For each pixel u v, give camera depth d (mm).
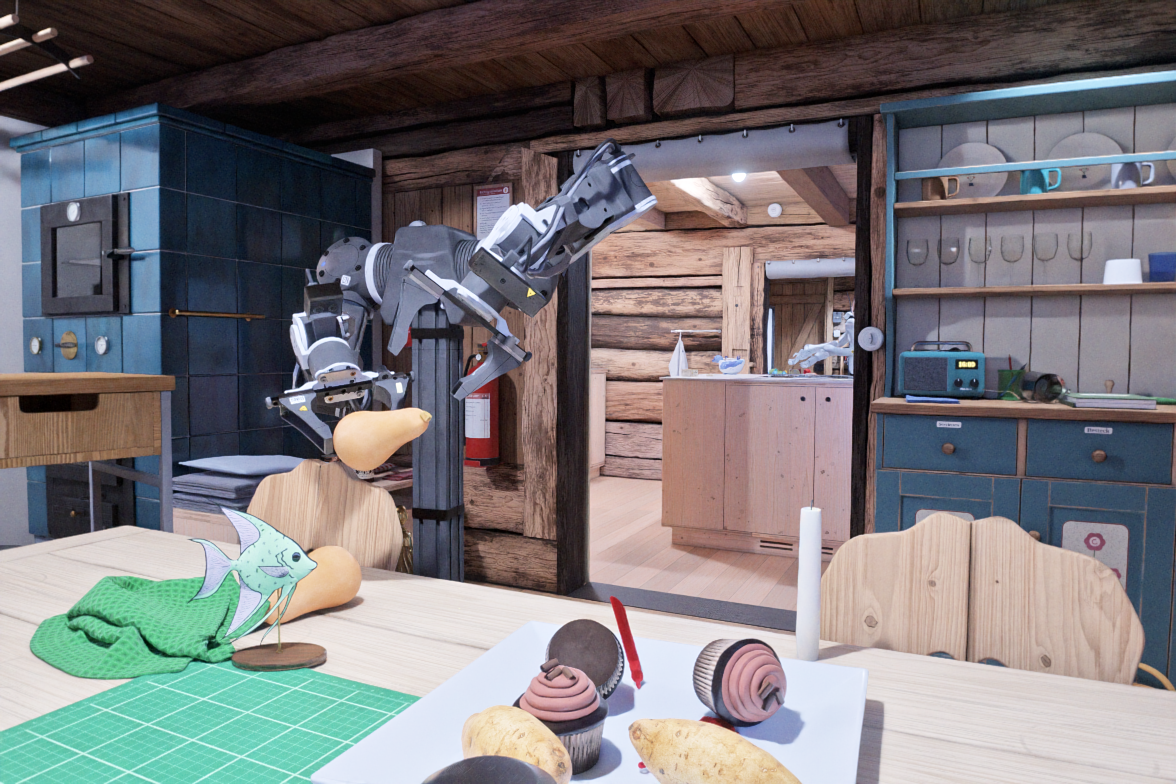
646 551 4090
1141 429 2043
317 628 787
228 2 2499
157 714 586
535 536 3398
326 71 2773
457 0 2499
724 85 2957
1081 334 2447
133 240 2714
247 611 691
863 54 2729
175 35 2754
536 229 865
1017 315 2526
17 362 3141
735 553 4052
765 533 3992
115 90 3331
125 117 2671
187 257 2756
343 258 1254
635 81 3117
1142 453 2044
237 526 685
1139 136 2354
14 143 2990
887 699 628
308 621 807
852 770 464
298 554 690
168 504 1846
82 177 2839
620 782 492
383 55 2660
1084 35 2423
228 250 2913
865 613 779
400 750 506
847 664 701
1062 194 2300
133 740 545
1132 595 2053
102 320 2811
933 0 2454
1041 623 713
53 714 580
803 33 2734
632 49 2906
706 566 3802
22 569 979
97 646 719
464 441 3402
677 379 4145
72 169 2866
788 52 2846
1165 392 2350
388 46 2649
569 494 3332
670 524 4209
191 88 3103
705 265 6137
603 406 6514
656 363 6371
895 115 2516
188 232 2755
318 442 885
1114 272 2279
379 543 1048
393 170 3672
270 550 687
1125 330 2392
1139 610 2042
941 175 2447
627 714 587
